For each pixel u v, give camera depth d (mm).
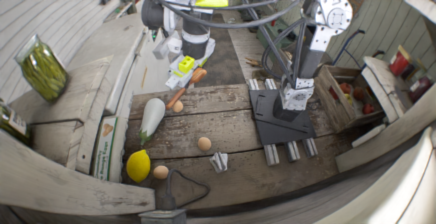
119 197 210
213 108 553
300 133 458
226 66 1983
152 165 429
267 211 311
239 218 294
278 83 633
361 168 406
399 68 210
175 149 462
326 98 534
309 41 242
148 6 201
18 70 246
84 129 166
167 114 535
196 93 591
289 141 446
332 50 1186
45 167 75
